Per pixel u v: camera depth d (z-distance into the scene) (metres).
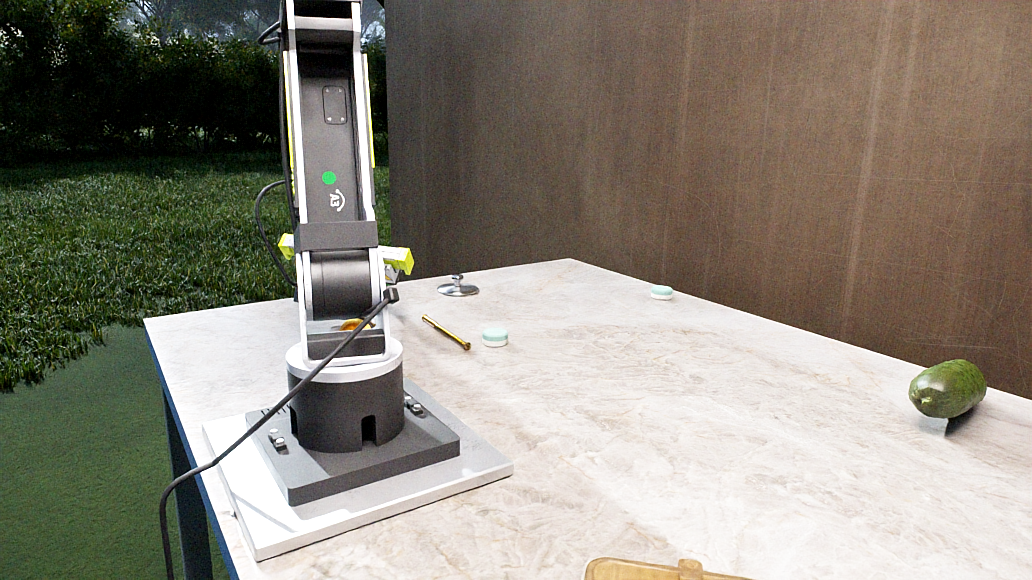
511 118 1.586
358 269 0.531
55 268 3.892
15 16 11.050
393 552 0.445
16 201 6.685
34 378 2.487
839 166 0.907
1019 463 0.567
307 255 0.520
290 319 0.926
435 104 1.917
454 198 1.887
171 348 0.812
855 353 0.819
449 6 1.778
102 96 11.569
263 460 0.533
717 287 1.113
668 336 0.873
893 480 0.538
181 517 0.963
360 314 0.543
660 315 0.961
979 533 0.472
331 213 0.576
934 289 0.822
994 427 0.631
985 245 0.769
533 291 1.080
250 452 0.547
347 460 0.508
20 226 5.293
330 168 0.579
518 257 1.634
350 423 0.513
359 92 0.562
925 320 0.835
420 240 2.122
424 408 0.596
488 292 1.071
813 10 0.912
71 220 5.524
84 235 4.958
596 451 0.579
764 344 0.847
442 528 0.471
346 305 0.531
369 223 0.535
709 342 0.852
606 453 0.576
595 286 1.114
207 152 12.570
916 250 0.834
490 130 1.675
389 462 0.509
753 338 0.869
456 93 1.803
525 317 0.946
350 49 0.585
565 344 0.840
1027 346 0.745
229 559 0.451
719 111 1.066
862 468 0.556
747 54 1.009
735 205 1.062
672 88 1.145
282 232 5.237
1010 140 0.736
